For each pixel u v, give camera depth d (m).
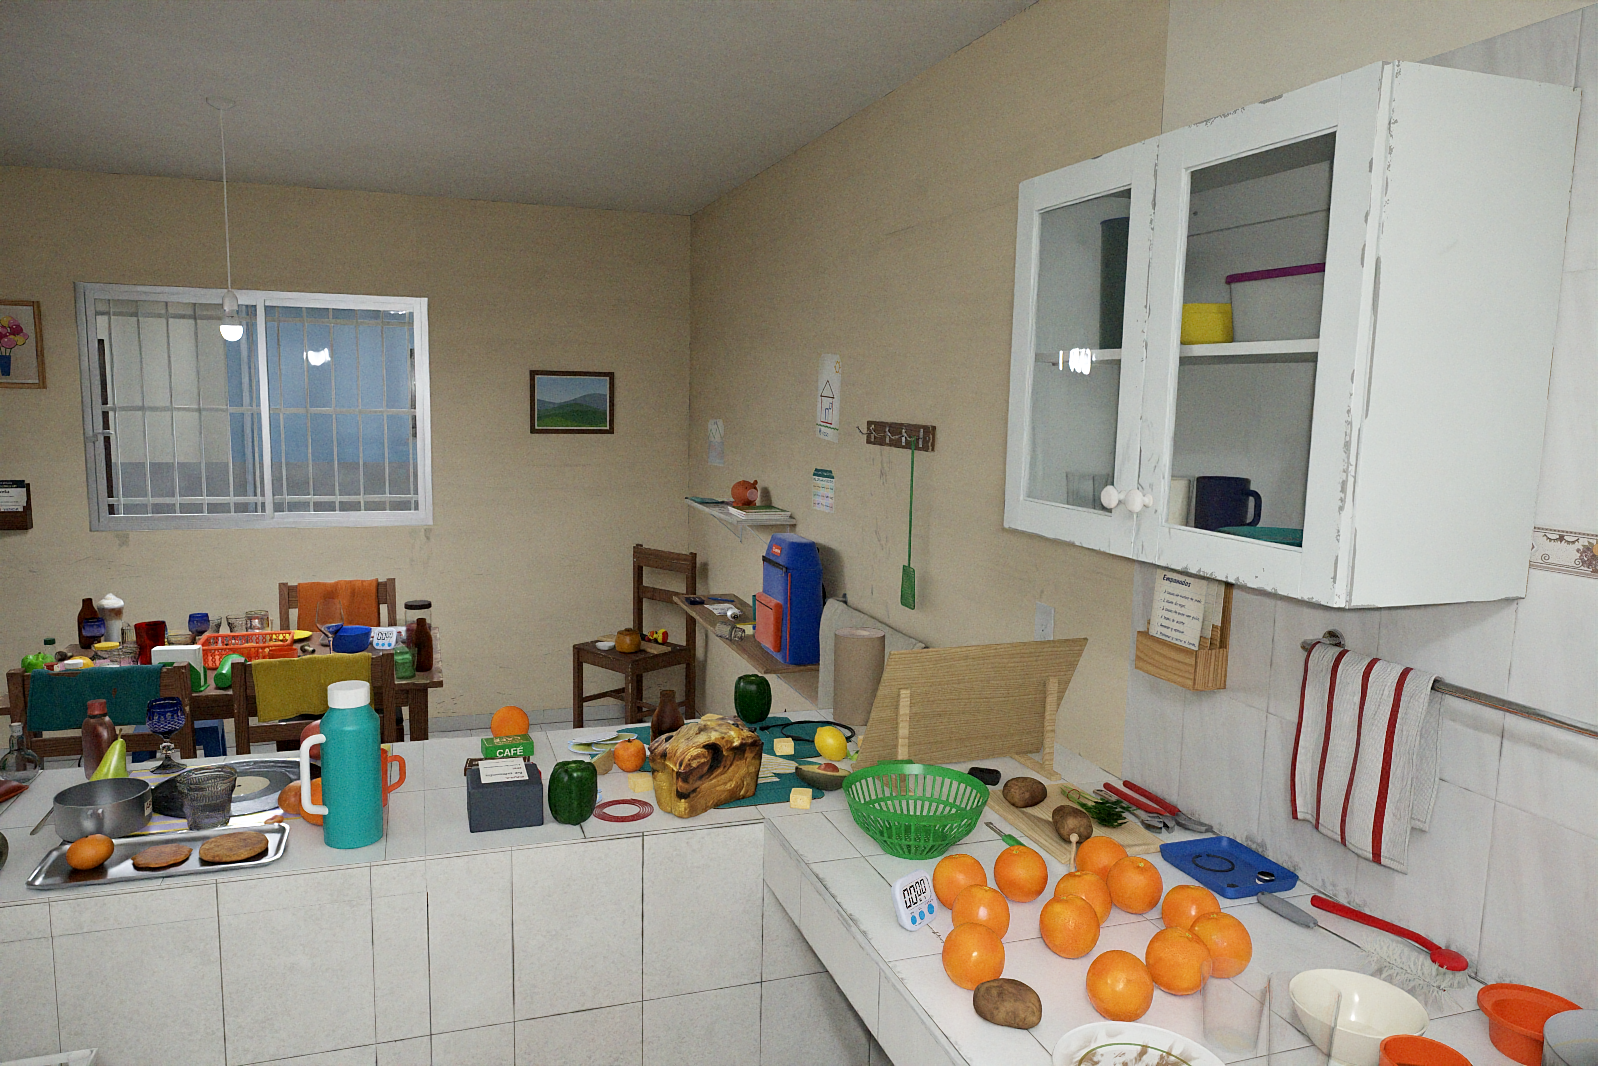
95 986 1.604
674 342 5.413
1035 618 2.423
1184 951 1.343
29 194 4.480
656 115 3.422
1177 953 1.344
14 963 1.566
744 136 3.679
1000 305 2.546
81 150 4.127
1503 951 1.390
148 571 4.802
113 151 4.133
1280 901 1.589
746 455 4.549
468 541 5.222
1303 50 1.666
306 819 1.816
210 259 4.720
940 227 2.826
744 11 2.469
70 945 1.586
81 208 4.544
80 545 4.705
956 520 2.781
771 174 4.143
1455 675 1.446
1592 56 1.259
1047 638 2.378
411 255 4.975
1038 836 1.822
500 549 5.275
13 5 2.530
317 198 4.821
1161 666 1.915
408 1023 1.760
